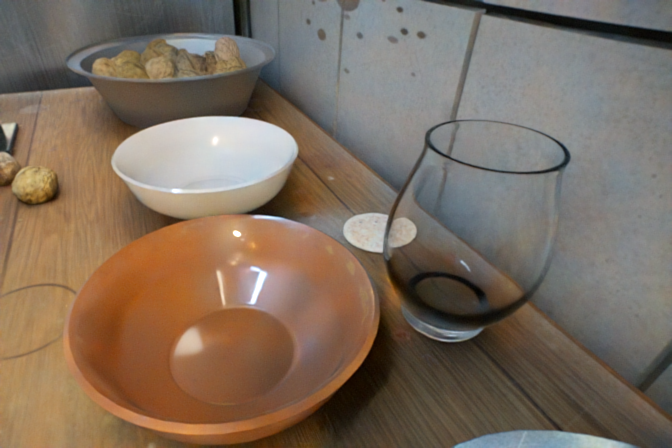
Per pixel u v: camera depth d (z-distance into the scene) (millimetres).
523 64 259
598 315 252
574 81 233
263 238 263
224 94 486
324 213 362
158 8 680
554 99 246
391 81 388
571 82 234
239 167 399
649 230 216
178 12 693
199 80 453
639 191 215
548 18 246
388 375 232
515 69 265
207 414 194
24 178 356
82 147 468
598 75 221
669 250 210
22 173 357
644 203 215
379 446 200
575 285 261
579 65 228
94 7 649
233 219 260
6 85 666
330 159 447
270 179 307
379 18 382
